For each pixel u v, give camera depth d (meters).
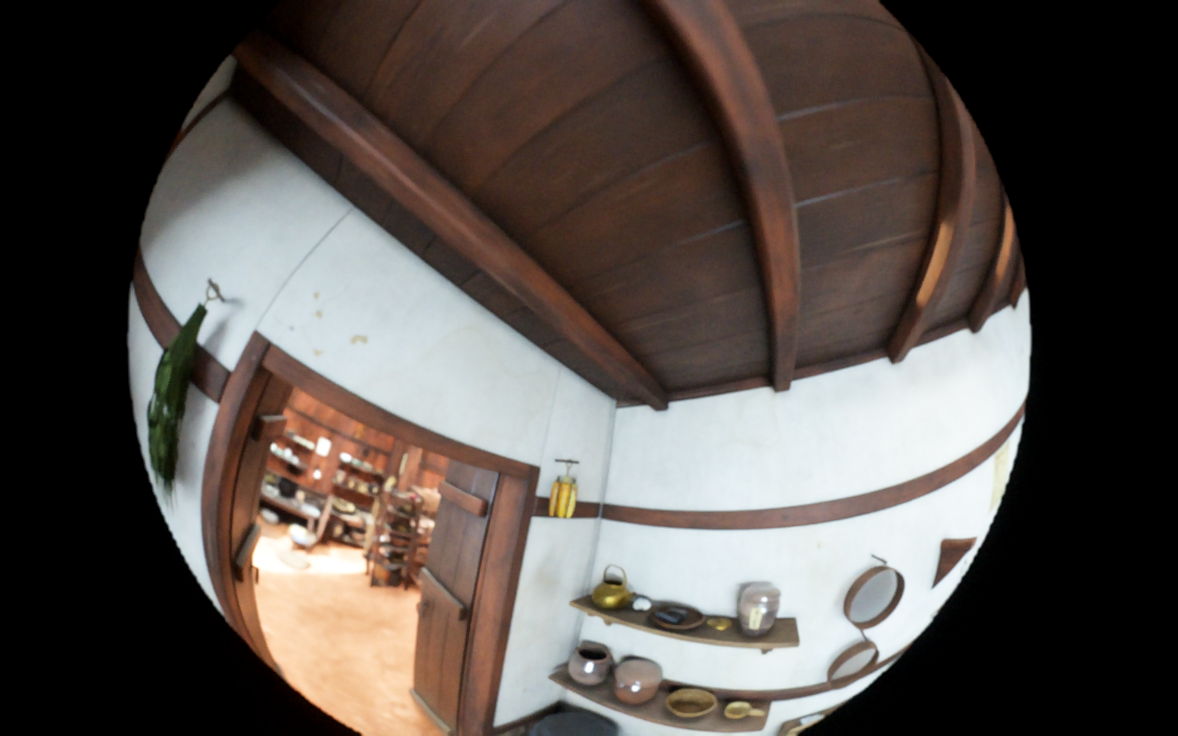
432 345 0.755
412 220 0.621
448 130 0.402
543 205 0.560
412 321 0.713
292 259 0.411
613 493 1.222
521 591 0.708
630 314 0.851
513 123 0.393
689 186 0.456
